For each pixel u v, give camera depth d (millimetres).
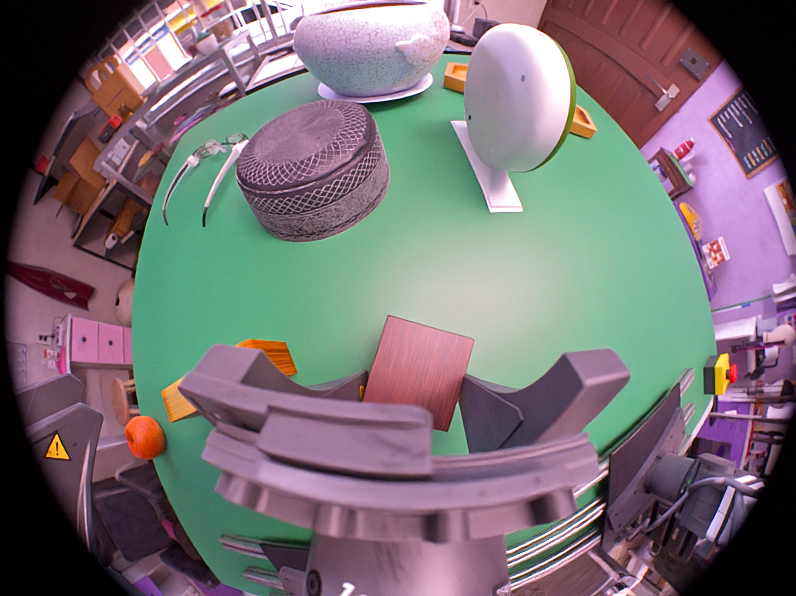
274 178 151
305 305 201
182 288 204
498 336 197
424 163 237
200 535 124
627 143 293
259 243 215
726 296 579
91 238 524
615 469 138
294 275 207
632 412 175
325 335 196
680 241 237
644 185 260
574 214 229
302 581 101
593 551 397
